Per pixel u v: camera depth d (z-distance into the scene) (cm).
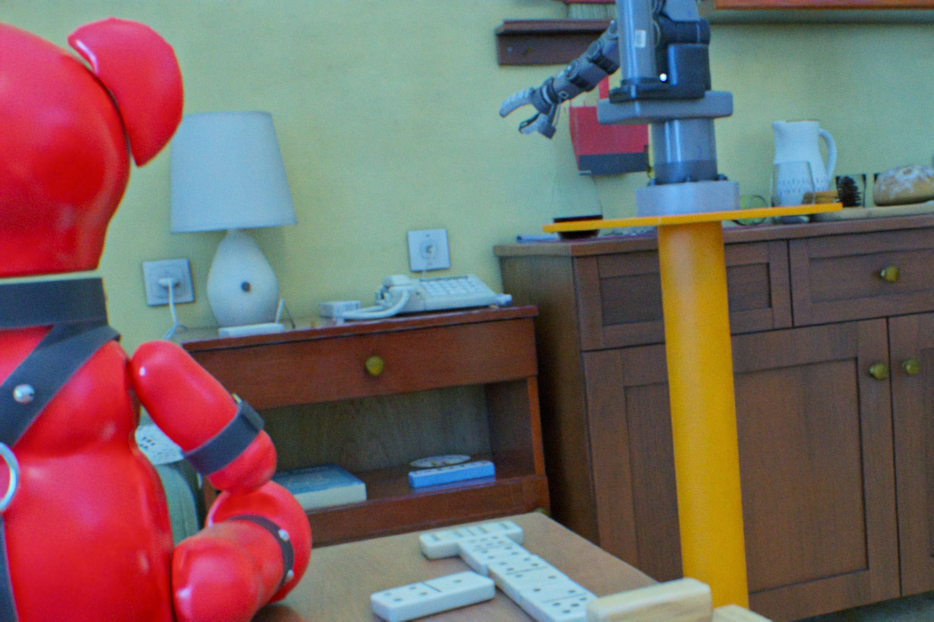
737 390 240.7
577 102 270.0
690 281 197.8
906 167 265.6
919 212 253.9
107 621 45.4
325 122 249.2
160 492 48.5
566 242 228.4
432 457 257.8
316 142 249.0
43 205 43.2
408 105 255.5
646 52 186.4
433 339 227.3
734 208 196.7
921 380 257.7
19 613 43.6
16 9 225.0
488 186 264.1
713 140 197.5
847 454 252.4
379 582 58.6
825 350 246.7
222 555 48.9
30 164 42.4
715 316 199.5
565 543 63.3
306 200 249.4
